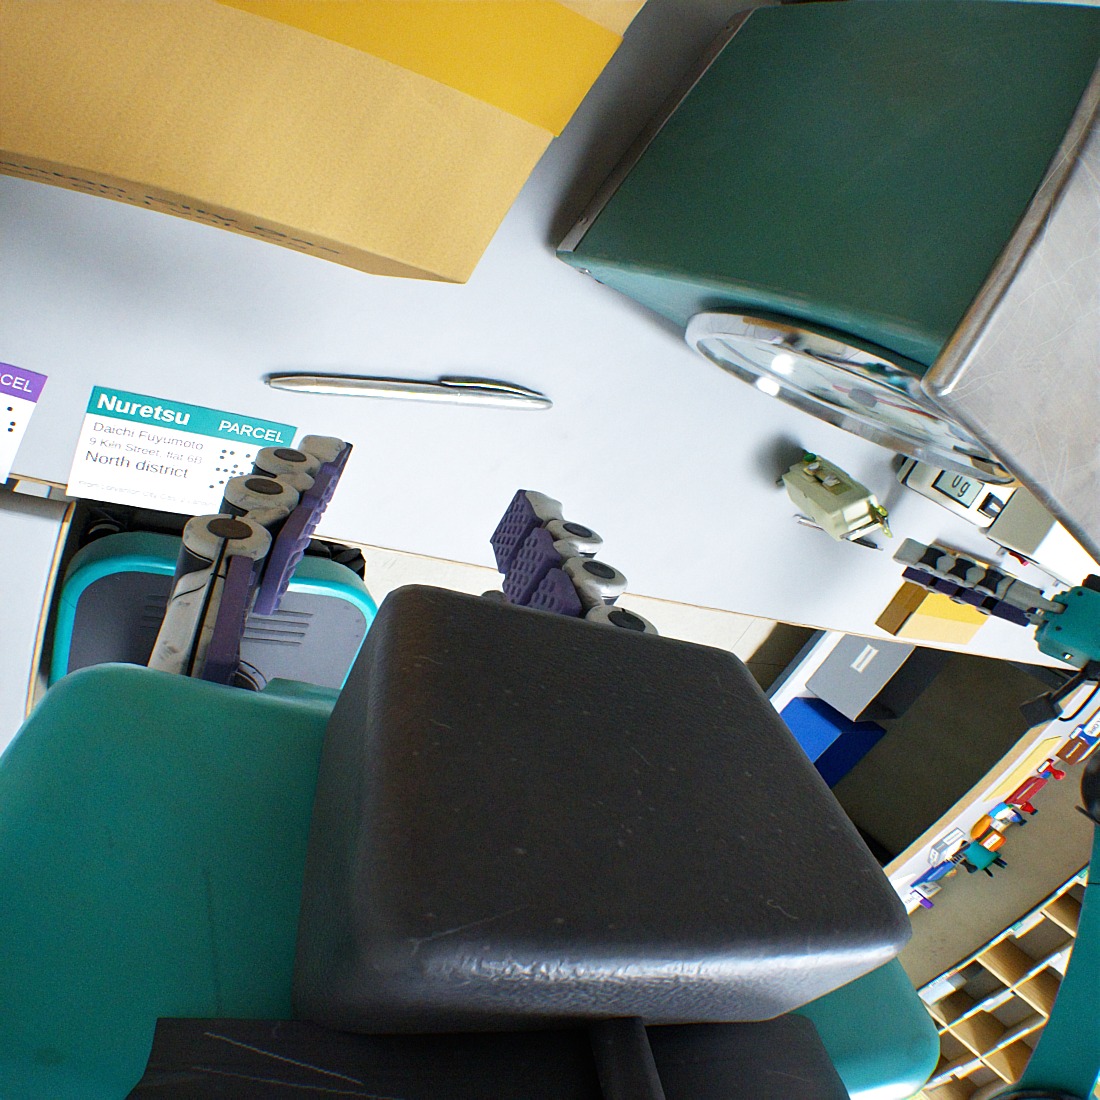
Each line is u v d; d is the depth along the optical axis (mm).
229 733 53
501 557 187
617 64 270
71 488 280
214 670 82
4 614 275
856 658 1750
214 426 296
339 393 305
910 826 1898
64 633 834
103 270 237
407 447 346
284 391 303
